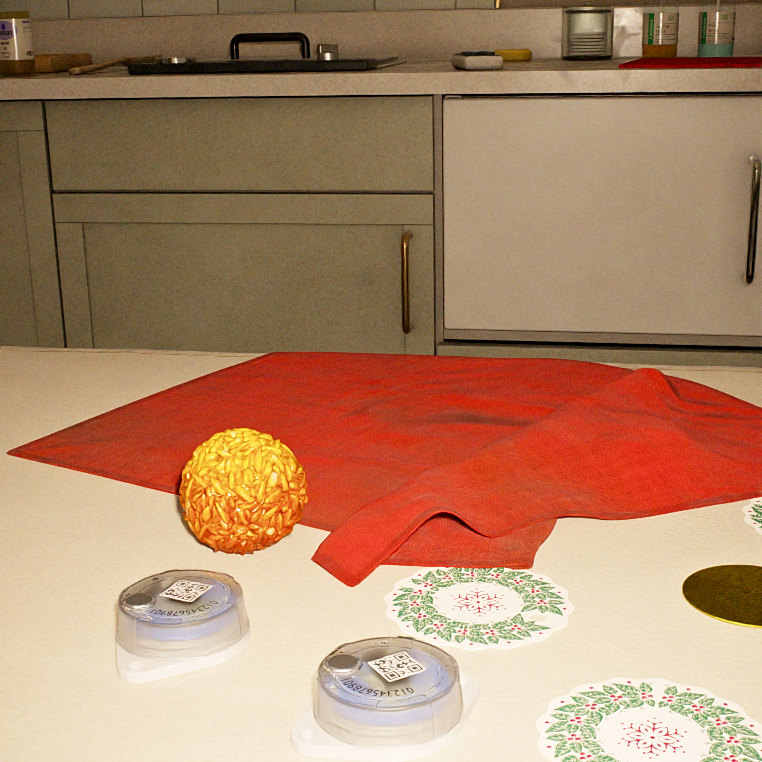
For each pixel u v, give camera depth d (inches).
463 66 68.54
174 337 74.70
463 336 72.22
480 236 69.37
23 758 14.00
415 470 22.60
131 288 74.27
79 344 75.82
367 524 19.04
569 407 23.80
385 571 18.55
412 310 71.39
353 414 25.94
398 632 16.70
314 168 70.14
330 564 18.48
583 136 66.77
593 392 24.84
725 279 67.63
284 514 18.85
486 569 18.50
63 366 30.50
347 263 71.41
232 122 70.21
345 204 70.28
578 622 16.86
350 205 70.25
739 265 67.28
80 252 74.04
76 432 25.12
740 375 28.78
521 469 21.60
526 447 22.24
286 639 16.60
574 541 19.51
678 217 67.12
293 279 72.28
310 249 71.57
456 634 16.55
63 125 72.06
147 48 92.28
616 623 16.81
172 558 19.20
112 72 78.54
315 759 13.87
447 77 66.73
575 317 69.74
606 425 22.69
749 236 65.23
